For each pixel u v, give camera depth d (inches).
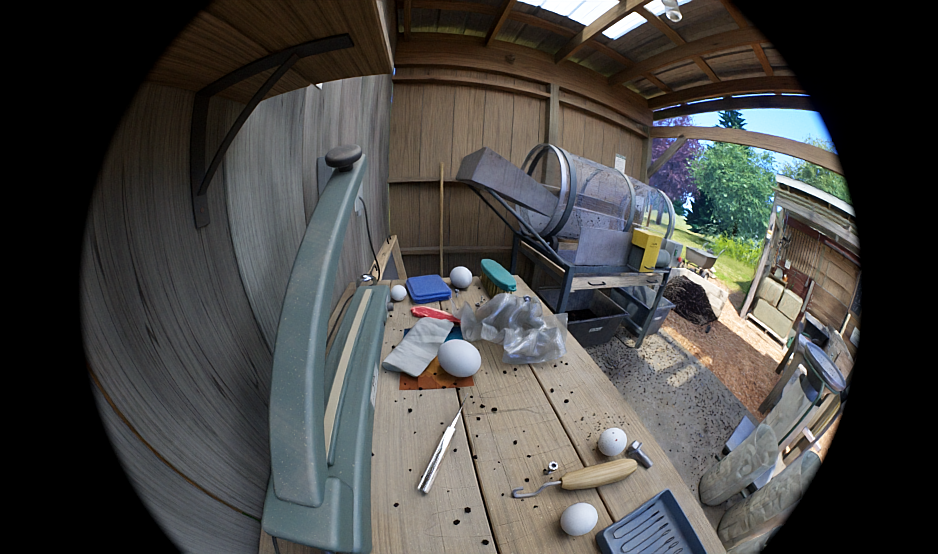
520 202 48.19
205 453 3.54
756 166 183.20
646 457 8.46
